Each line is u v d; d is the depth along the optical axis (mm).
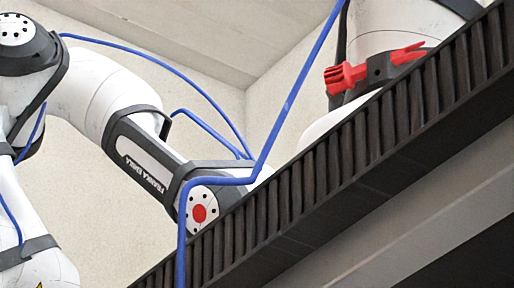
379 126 771
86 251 3731
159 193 1801
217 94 4279
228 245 873
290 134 4042
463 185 753
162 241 3906
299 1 3981
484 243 869
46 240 1740
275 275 866
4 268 1646
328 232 820
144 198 3930
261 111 4229
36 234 1736
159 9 4011
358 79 1007
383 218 808
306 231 819
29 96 1913
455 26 1028
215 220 895
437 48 740
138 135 1829
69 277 1748
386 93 771
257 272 862
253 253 843
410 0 1033
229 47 4164
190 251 915
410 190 793
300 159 830
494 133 743
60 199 3749
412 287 919
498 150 736
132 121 1850
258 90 4282
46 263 1715
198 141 4149
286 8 4007
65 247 3694
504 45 698
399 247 797
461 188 754
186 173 1768
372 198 787
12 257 1664
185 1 3979
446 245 795
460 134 732
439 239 789
